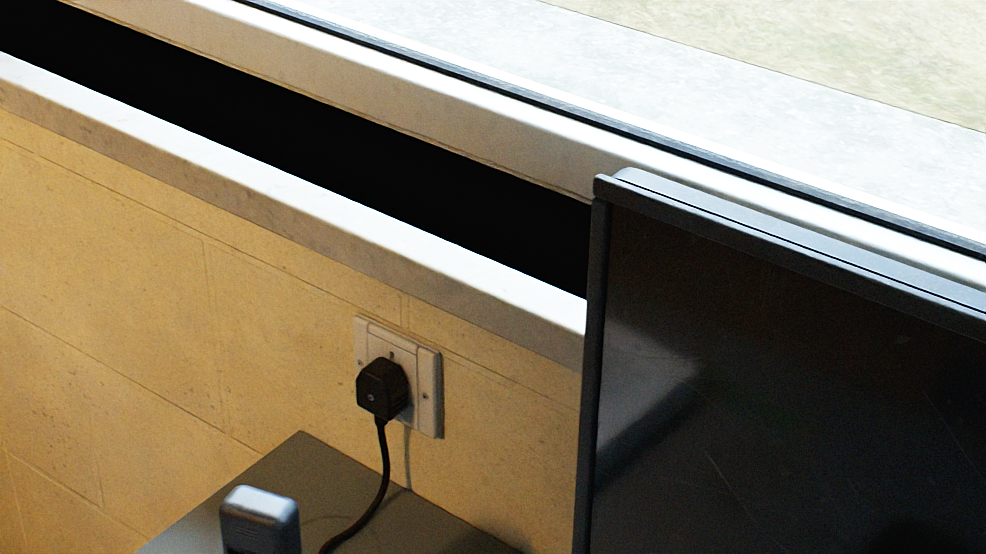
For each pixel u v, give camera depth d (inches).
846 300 19.04
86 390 51.24
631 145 37.07
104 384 50.18
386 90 41.08
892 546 20.41
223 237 41.54
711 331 20.80
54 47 45.56
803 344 19.83
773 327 20.03
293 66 43.25
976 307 18.01
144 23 47.09
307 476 41.30
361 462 42.10
